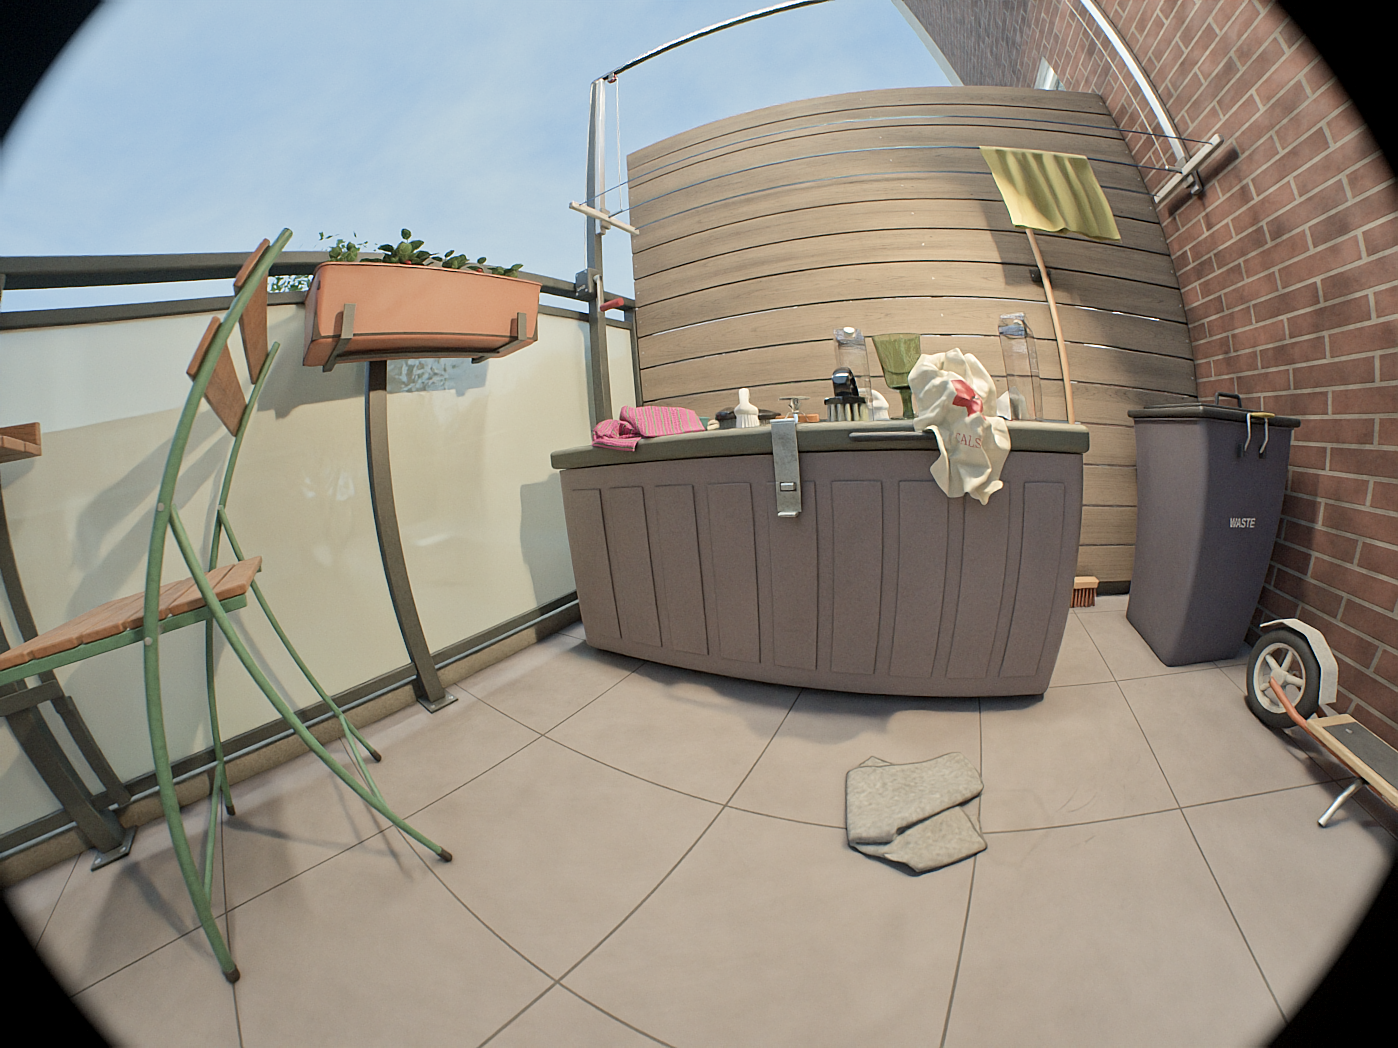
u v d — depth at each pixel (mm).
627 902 345
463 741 688
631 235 1407
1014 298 813
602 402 1291
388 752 595
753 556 814
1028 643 554
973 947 160
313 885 201
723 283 1285
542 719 797
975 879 257
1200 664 313
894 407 1114
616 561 993
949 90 589
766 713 779
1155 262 420
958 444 551
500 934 255
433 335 647
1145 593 547
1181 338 444
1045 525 516
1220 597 282
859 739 641
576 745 711
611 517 974
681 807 540
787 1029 134
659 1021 157
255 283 171
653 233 1360
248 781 319
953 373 532
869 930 246
